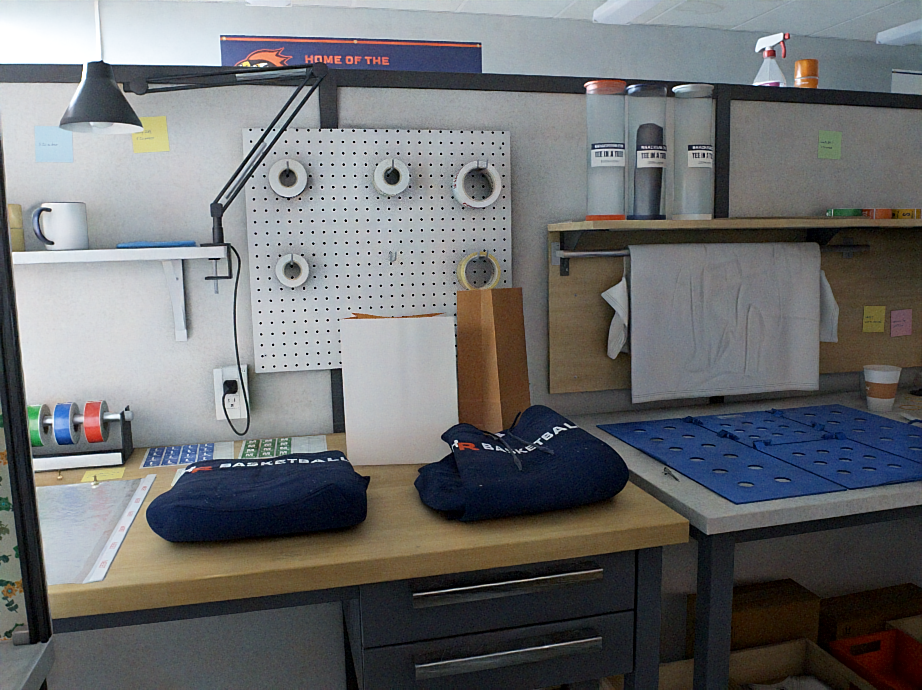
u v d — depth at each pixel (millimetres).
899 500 1293
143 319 1677
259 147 1660
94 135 1604
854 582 2263
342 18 4229
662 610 2106
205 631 1801
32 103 1566
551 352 1898
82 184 1611
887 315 2136
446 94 1776
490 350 1566
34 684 834
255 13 4115
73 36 3909
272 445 1693
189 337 1706
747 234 1991
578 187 1884
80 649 1735
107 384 1676
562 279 1880
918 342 2176
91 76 1417
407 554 1086
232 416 1698
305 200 1699
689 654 1996
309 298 1729
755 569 2165
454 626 1149
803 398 2071
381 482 1419
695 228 1752
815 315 1960
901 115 2090
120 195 1632
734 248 1898
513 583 1126
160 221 1659
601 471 1242
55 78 1564
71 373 1655
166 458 1600
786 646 1909
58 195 1602
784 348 1969
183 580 1012
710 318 1898
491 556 1116
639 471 1452
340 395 1798
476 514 1179
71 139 1593
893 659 1931
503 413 1562
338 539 1145
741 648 1910
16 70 1544
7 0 3809
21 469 856
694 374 1907
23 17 3839
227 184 1526
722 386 1932
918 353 2181
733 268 1896
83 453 1632
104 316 1656
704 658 1283
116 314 1662
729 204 1992
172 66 1618
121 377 1681
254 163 1662
